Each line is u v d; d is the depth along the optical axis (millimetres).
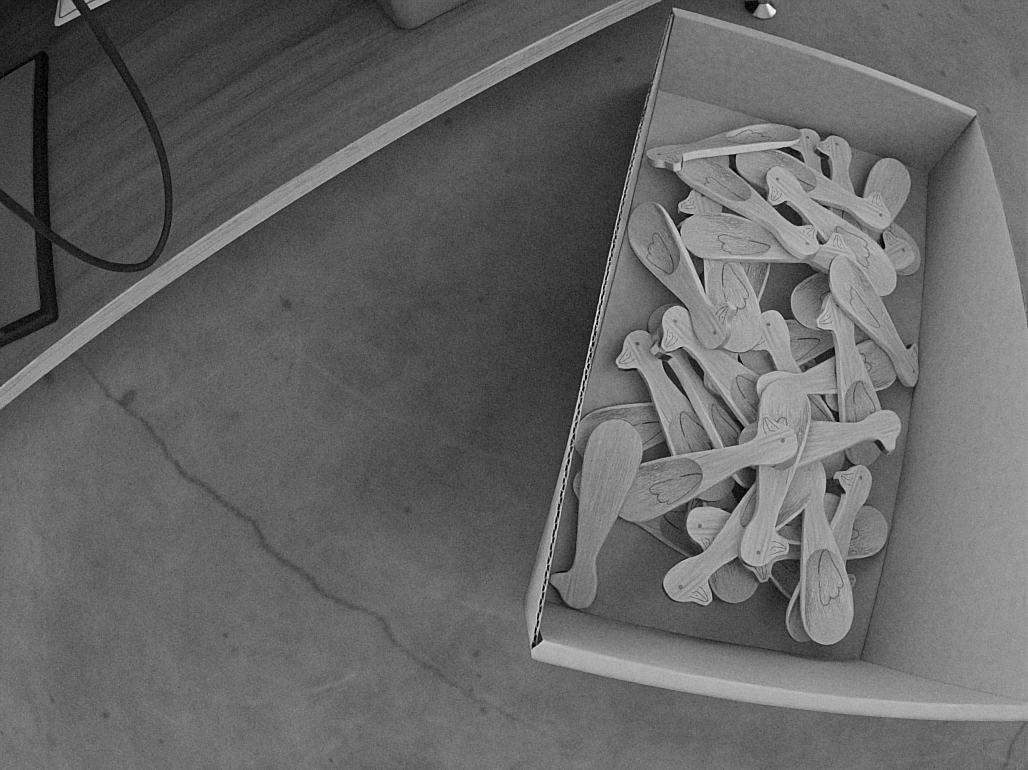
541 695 491
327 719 482
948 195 562
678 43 572
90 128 488
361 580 517
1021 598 324
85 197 470
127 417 552
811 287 552
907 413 550
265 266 591
